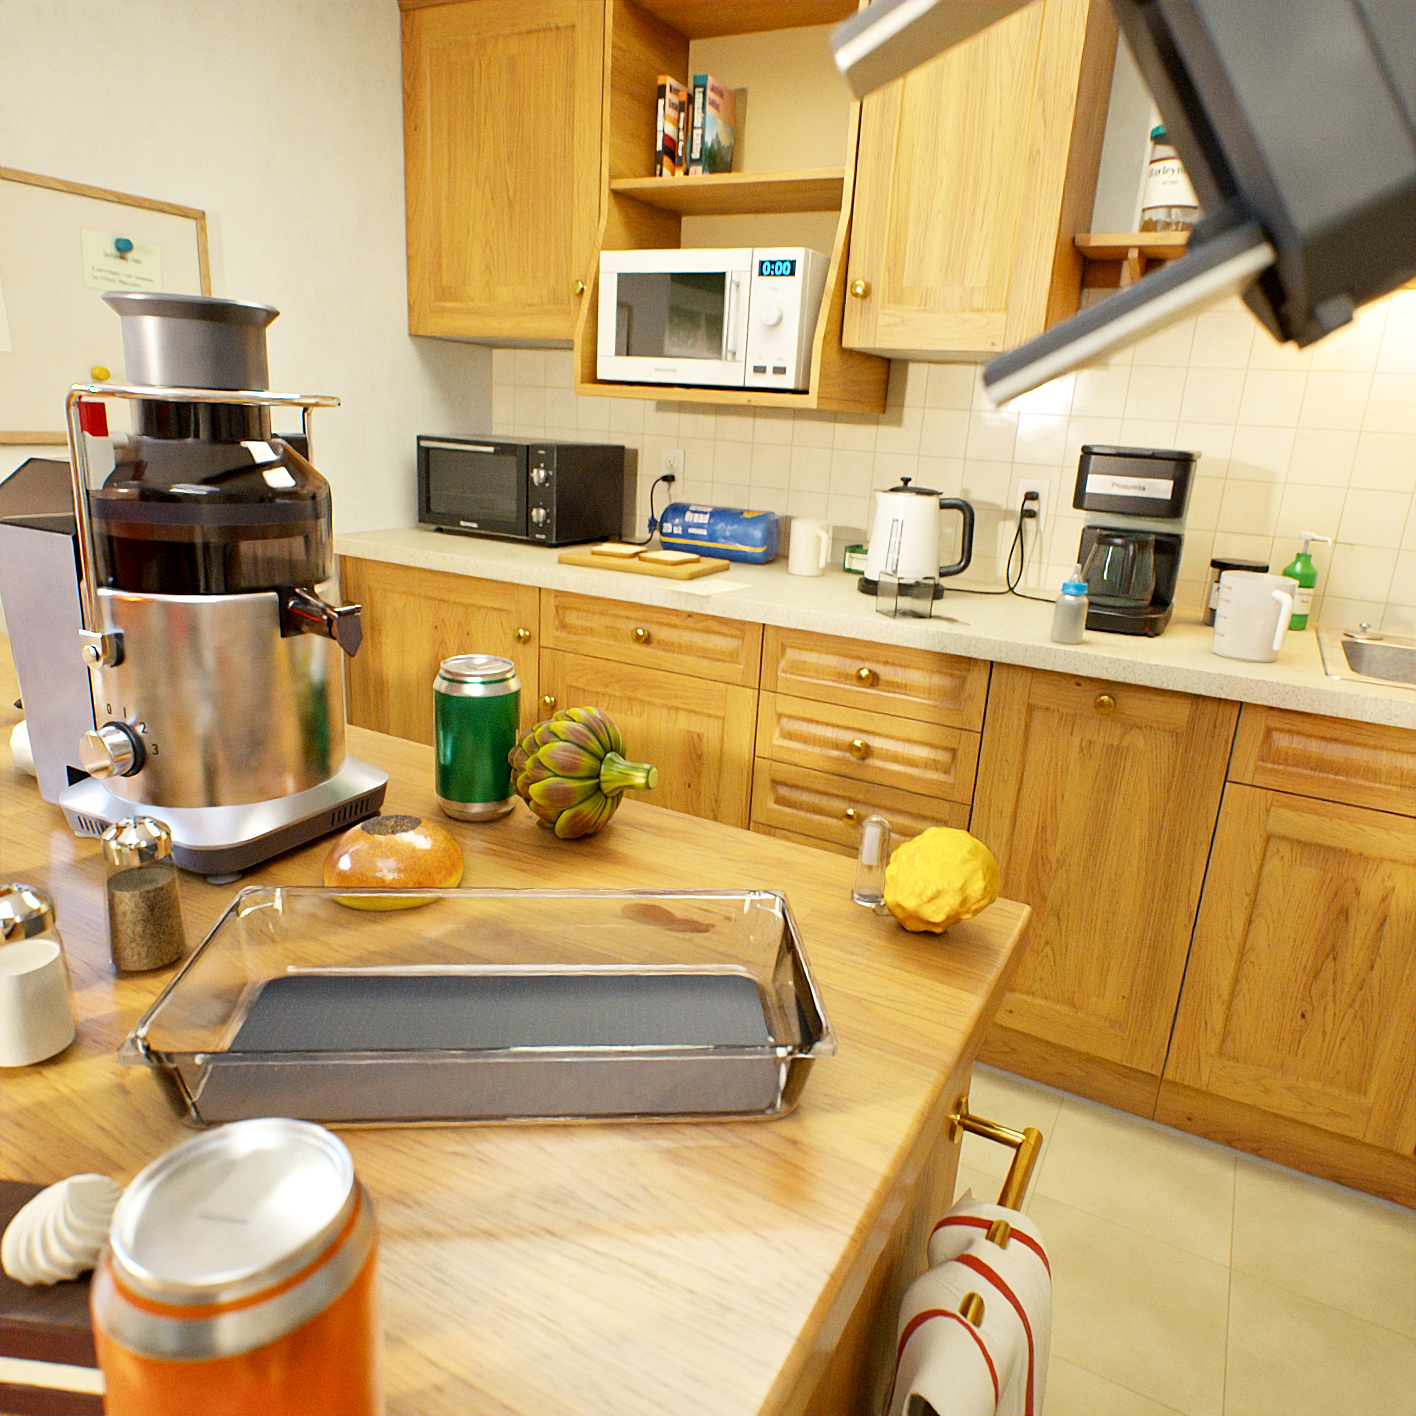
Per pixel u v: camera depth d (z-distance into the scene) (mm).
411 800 815
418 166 2427
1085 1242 1614
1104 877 1771
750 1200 423
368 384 2476
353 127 2305
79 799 693
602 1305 370
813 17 2194
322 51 2201
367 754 912
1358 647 1908
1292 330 220
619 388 2199
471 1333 356
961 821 1873
